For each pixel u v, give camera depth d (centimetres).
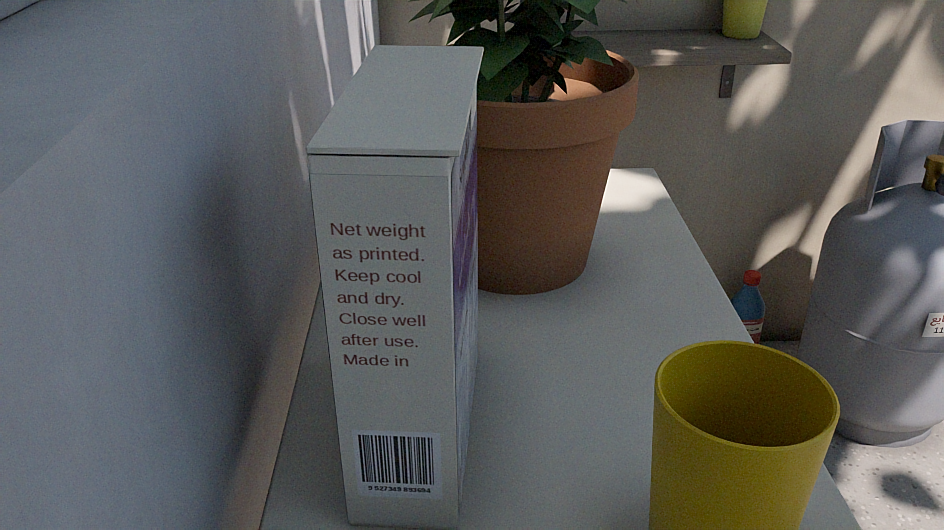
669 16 151.8
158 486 33.4
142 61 33.3
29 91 29.9
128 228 30.9
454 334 35.9
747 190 169.6
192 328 38.3
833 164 167.6
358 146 31.7
